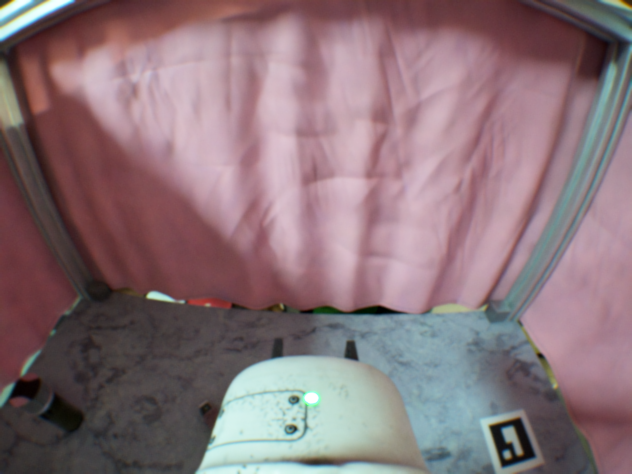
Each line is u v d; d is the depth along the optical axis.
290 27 0.234
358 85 0.273
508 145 0.298
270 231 0.406
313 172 0.343
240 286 0.460
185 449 0.260
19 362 0.291
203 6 0.216
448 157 0.307
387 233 0.399
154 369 0.358
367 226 0.383
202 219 0.392
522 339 0.398
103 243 0.438
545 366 1.119
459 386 0.340
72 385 0.300
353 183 0.346
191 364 0.376
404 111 0.291
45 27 0.191
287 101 0.286
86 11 0.199
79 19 0.205
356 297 0.470
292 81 0.271
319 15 0.231
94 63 0.242
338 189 0.359
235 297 0.485
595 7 0.137
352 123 0.302
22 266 0.325
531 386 0.314
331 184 0.356
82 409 0.272
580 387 0.254
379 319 0.469
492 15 0.199
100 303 0.463
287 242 0.408
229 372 0.372
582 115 0.244
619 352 0.203
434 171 0.323
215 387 0.347
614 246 0.237
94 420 0.263
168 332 0.425
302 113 0.295
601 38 0.170
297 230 0.389
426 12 0.216
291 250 0.413
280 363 0.089
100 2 0.186
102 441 0.242
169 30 0.233
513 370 0.347
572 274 0.316
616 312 0.224
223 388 0.347
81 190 0.367
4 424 0.207
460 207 0.348
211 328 0.443
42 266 0.369
